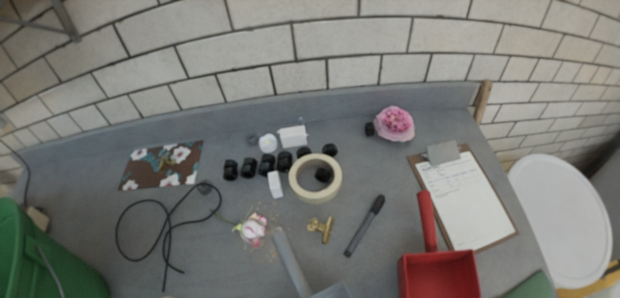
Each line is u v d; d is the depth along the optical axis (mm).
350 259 417
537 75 579
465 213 447
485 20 452
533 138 838
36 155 559
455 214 447
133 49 424
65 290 249
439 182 493
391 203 477
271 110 576
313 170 534
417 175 508
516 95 642
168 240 446
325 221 463
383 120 554
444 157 523
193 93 541
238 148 582
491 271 375
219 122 585
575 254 524
